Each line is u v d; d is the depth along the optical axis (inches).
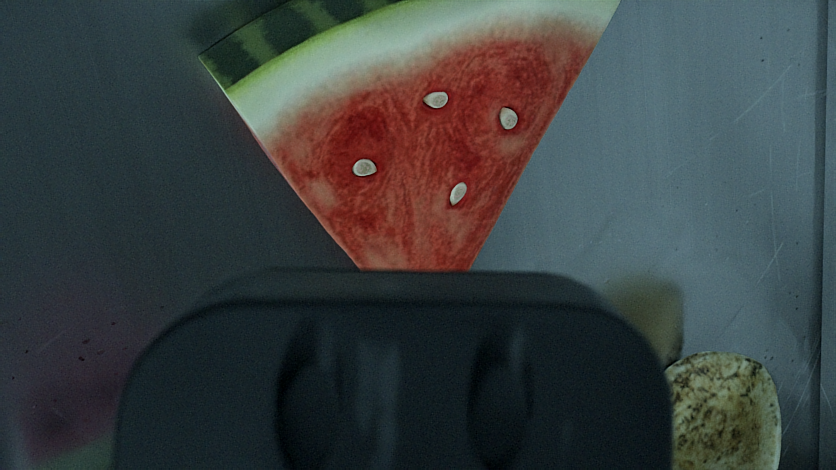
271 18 13.23
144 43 12.71
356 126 13.59
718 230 19.04
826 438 22.49
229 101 13.51
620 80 16.70
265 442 4.34
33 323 13.17
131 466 4.26
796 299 20.88
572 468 4.52
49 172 12.65
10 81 12.09
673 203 18.23
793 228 20.10
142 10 12.57
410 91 13.82
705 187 18.50
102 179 13.01
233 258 14.28
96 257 13.30
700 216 18.68
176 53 12.95
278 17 13.22
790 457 22.61
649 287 18.62
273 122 12.98
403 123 13.93
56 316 13.29
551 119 15.13
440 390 4.46
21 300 13.00
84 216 13.05
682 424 19.40
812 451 22.96
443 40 13.82
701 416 19.37
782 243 20.08
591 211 17.32
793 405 22.03
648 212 17.99
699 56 17.39
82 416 13.93
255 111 12.82
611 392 4.56
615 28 16.30
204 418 4.31
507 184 15.11
